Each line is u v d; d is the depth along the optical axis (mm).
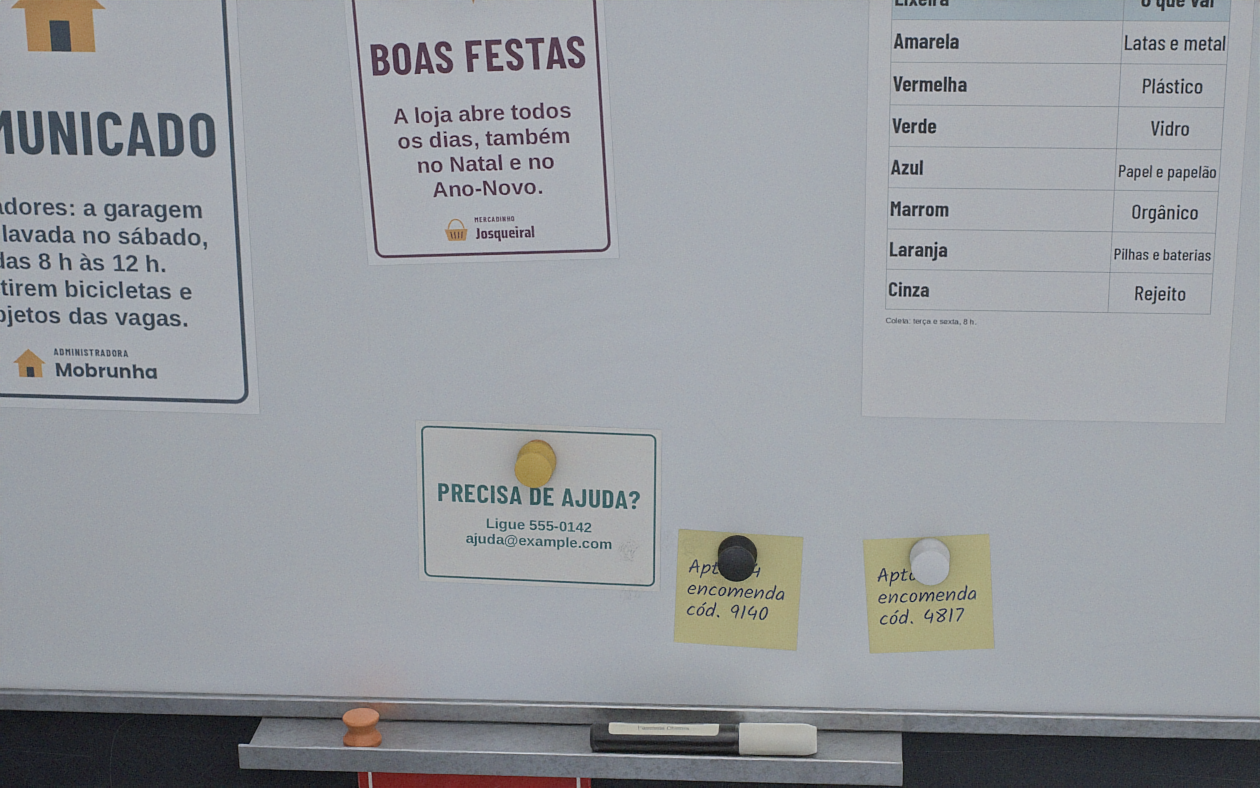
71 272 1501
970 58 1403
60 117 1469
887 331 1462
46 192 1486
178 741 1618
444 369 1498
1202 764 1550
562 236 1462
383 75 1441
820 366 1473
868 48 1407
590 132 1440
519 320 1483
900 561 1509
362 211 1470
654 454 1502
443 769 1514
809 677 1542
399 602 1553
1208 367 1449
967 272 1445
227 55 1446
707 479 1505
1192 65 1392
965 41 1400
